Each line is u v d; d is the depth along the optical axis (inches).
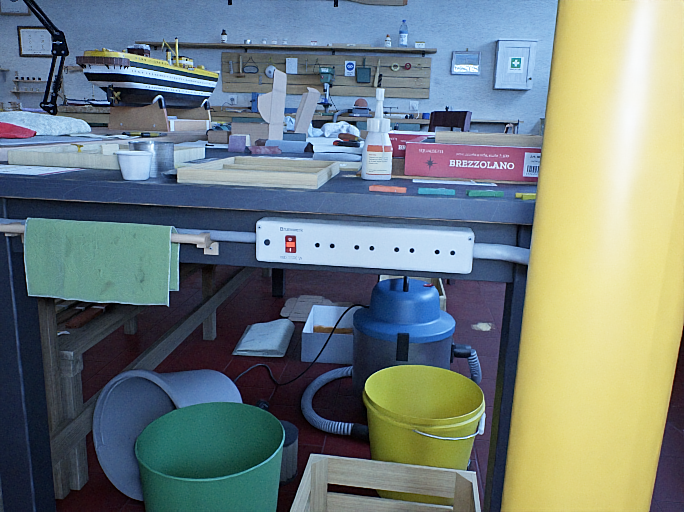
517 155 34.08
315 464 46.72
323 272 128.09
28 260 29.71
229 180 28.81
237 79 227.65
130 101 75.03
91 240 29.34
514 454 13.09
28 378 34.49
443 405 56.82
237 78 227.57
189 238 29.01
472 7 213.57
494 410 32.87
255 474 36.64
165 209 30.95
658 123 10.05
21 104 226.51
